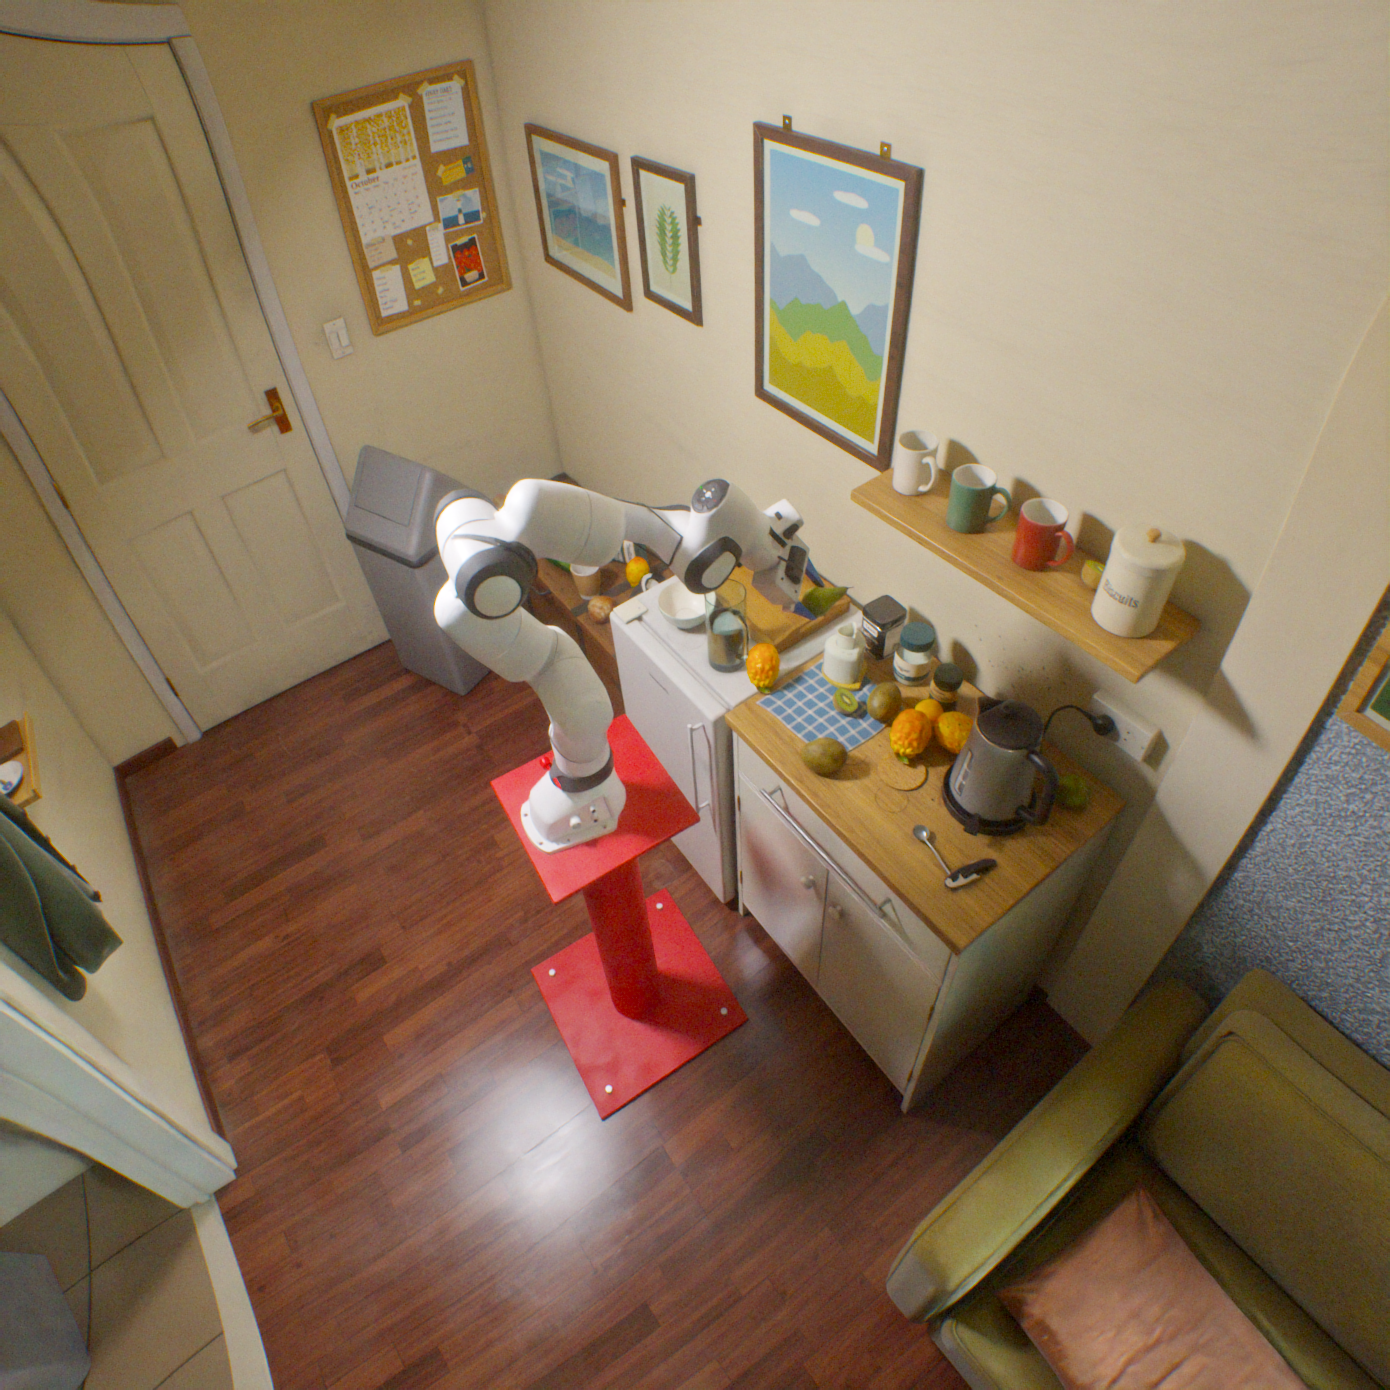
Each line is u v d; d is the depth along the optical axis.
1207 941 1.662
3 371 2.154
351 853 2.770
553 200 2.555
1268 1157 1.324
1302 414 1.085
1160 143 1.076
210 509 2.756
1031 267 1.353
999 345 1.477
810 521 2.182
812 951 2.155
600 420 2.987
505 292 2.966
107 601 2.677
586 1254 1.953
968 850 1.620
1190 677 1.445
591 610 2.725
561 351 3.008
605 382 2.824
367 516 2.821
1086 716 1.625
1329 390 1.038
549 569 2.959
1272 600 1.228
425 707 3.195
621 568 2.936
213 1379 1.787
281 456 2.808
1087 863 1.773
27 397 2.221
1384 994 1.336
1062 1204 1.589
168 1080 2.013
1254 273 1.054
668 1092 2.195
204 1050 2.338
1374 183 0.919
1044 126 1.209
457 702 3.201
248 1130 2.180
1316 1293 1.344
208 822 2.895
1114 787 1.710
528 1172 2.087
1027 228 1.325
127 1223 2.010
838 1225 1.959
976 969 1.679
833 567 2.186
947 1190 1.990
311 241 2.496
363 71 2.301
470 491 1.262
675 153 1.983
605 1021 2.320
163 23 1.980
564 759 1.575
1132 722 1.562
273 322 2.550
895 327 1.637
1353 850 1.285
